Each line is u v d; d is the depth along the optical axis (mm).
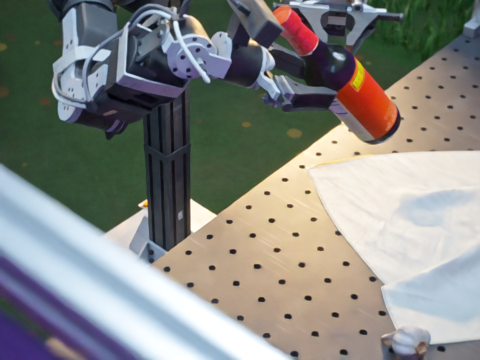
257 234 1505
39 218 334
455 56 1969
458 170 1653
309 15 1207
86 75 1095
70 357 1293
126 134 2984
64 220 334
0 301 2390
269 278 1426
